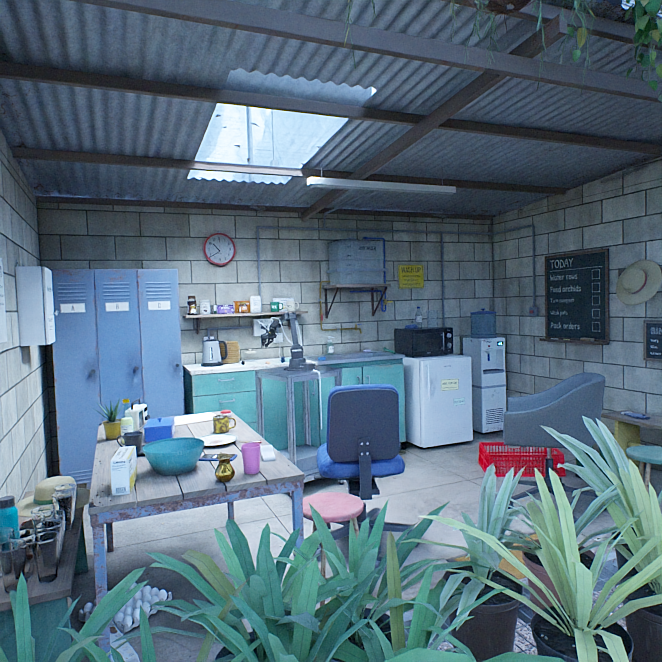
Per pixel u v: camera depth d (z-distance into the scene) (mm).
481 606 805
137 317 3985
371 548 702
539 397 3693
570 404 3142
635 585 702
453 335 5612
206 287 4593
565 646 712
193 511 3580
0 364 2505
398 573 688
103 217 4256
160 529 3305
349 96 2893
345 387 2681
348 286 4756
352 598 583
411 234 5369
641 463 3174
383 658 613
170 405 4101
